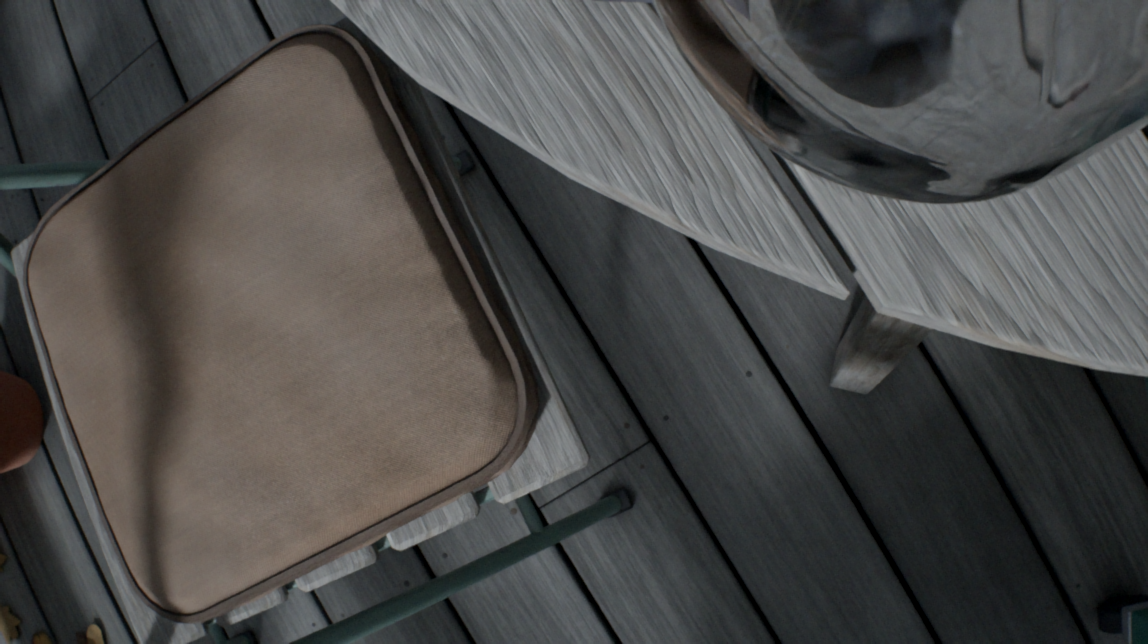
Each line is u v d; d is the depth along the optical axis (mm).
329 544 537
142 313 554
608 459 1007
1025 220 261
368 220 532
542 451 551
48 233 585
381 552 1047
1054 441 919
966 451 936
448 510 559
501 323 528
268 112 551
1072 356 257
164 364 550
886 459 952
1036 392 926
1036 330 259
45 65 1203
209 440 539
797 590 959
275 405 532
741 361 988
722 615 972
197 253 549
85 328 566
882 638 938
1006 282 261
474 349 518
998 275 262
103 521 569
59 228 581
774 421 977
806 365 974
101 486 560
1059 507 912
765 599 964
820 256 272
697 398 994
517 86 293
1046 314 258
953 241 265
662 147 283
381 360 523
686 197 281
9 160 1203
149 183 565
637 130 285
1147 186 254
